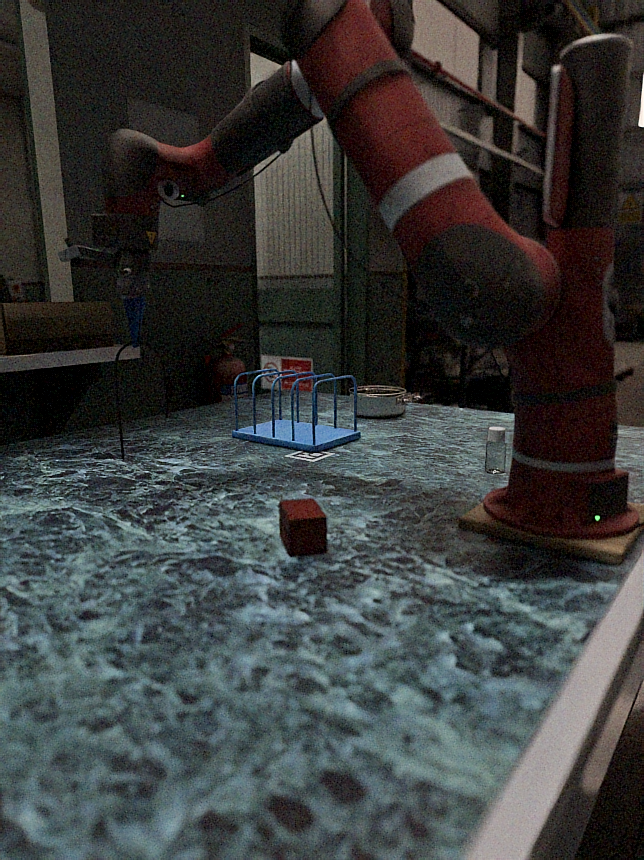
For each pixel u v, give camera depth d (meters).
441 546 0.825
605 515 0.836
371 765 0.446
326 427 1.473
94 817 0.404
